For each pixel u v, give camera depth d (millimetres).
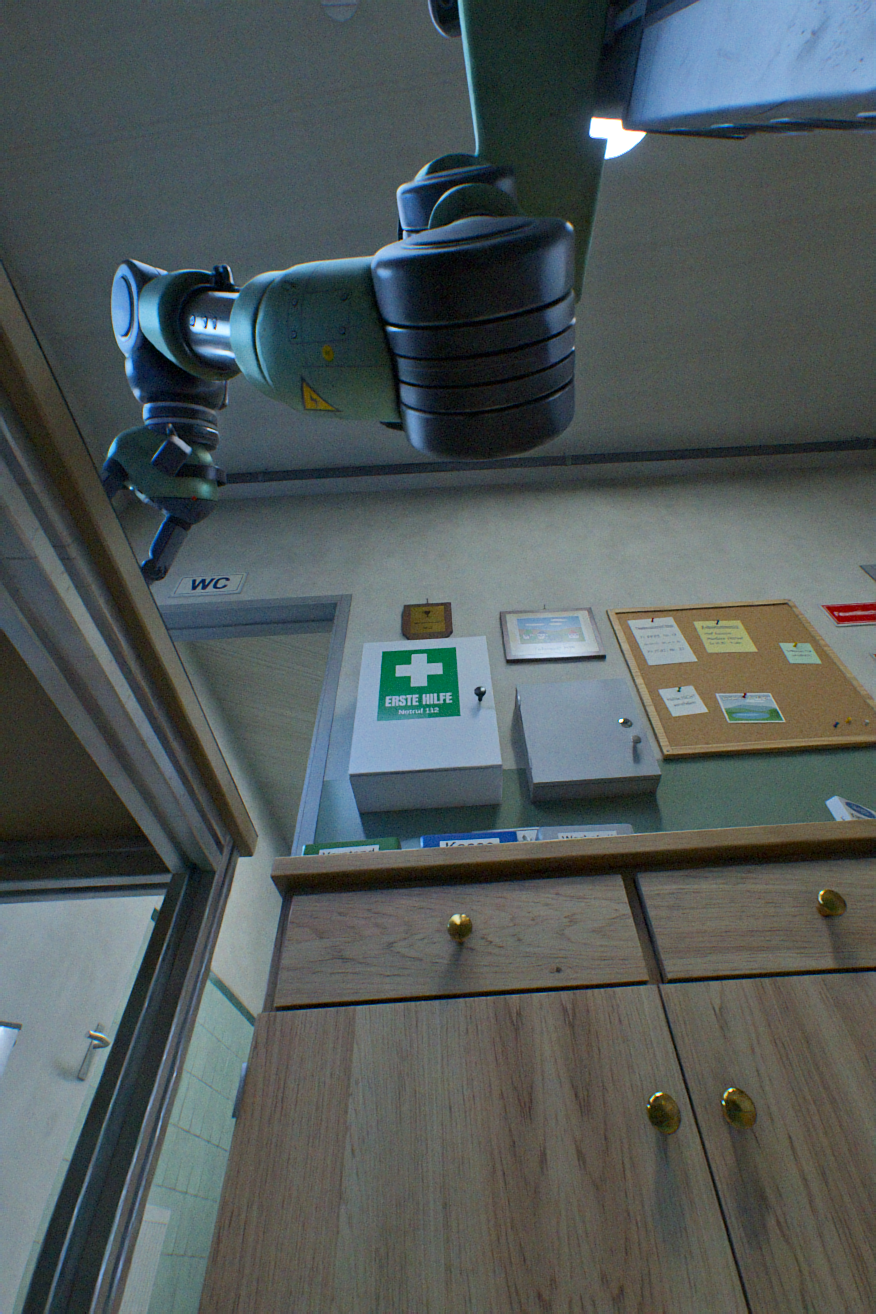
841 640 1712
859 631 1740
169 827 445
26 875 476
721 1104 545
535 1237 502
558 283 258
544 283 253
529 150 607
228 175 1829
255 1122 567
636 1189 522
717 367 2291
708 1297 473
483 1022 623
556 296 261
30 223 1889
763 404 2401
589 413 2391
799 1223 503
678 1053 597
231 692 3400
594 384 2312
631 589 1944
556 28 550
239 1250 503
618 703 1450
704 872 741
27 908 1685
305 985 657
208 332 395
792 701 1519
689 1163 533
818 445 2437
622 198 1914
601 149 610
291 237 1941
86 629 306
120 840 500
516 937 688
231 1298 483
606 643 1739
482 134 598
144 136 1761
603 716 1419
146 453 468
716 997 633
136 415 2307
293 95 1715
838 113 280
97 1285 307
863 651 1673
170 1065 390
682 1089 574
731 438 2494
